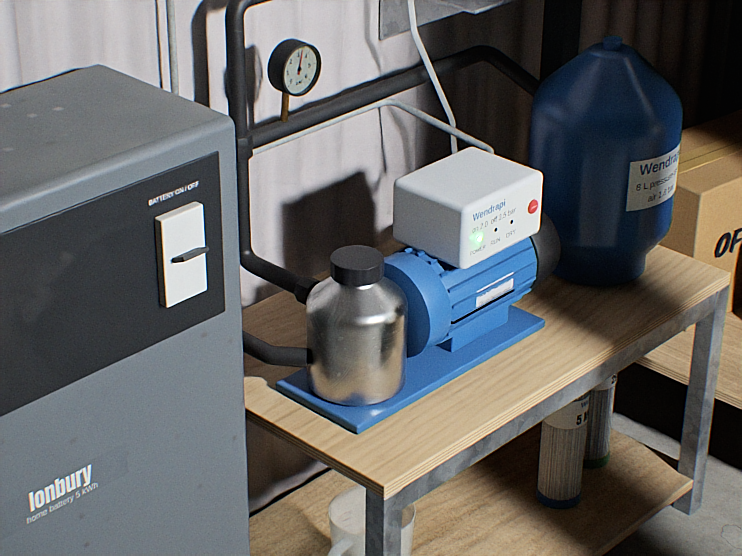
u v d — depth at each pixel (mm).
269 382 1926
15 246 1471
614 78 2020
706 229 2410
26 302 1504
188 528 1793
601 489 2304
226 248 1684
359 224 2248
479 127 2363
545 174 2078
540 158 2079
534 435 2426
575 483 2250
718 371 2380
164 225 1586
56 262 1514
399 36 2174
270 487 2303
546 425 2214
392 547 1792
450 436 1826
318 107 1991
